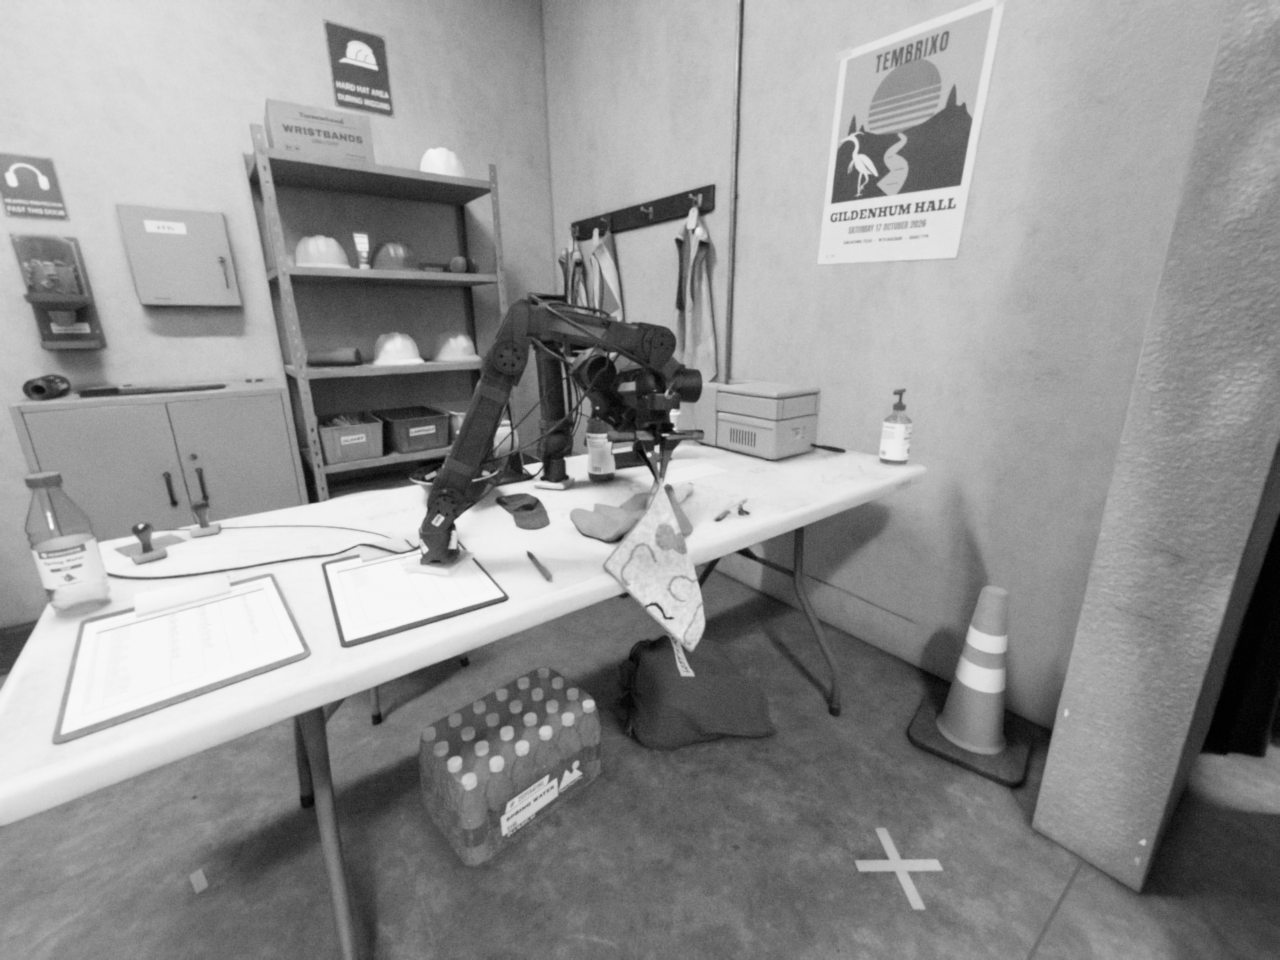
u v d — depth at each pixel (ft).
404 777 4.715
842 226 5.911
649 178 8.168
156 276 7.111
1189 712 3.351
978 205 4.886
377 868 3.941
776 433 5.177
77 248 6.811
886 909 3.634
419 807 4.424
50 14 6.350
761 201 6.677
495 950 3.423
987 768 4.656
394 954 3.411
